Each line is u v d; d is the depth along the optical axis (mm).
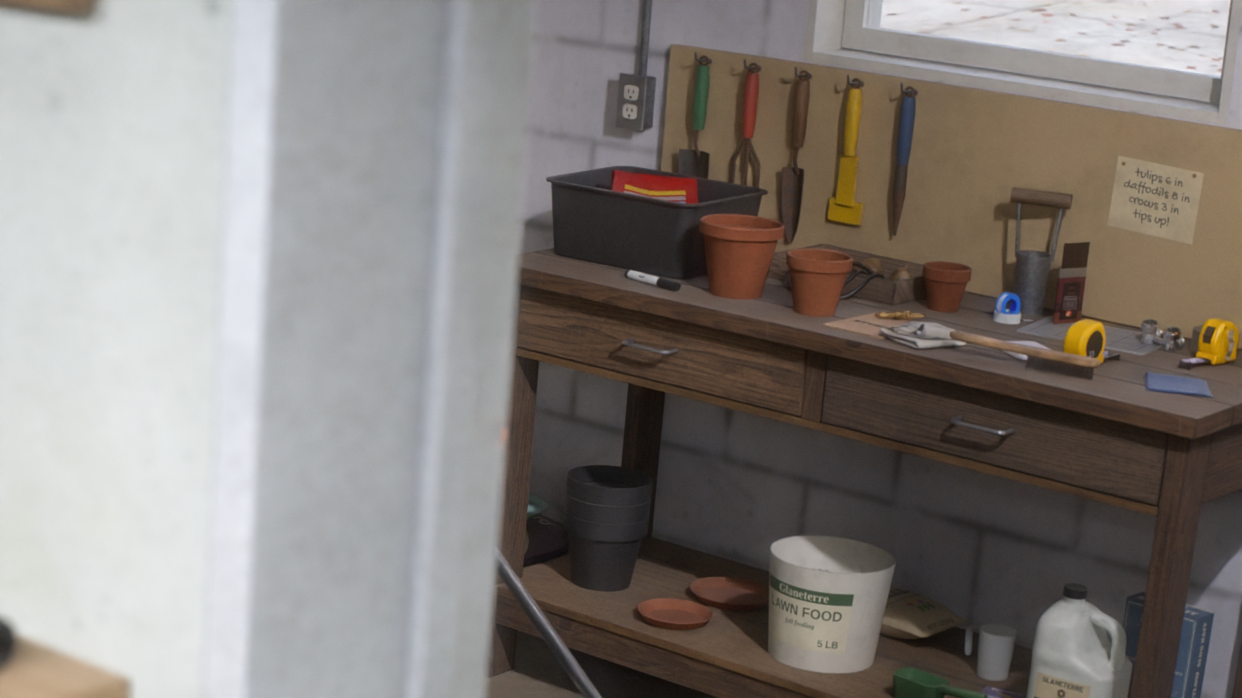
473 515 1465
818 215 5261
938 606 5141
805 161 5259
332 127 1310
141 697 1430
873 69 5125
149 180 1350
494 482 1471
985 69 5064
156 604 1407
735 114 5360
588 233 5185
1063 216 4864
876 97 5110
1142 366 4505
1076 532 4988
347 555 1399
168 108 1330
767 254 4888
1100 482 4351
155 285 1362
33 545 1473
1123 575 4930
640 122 5507
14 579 1491
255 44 1278
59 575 1462
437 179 1375
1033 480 4447
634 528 5309
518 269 5149
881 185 5140
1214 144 4615
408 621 1449
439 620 1448
